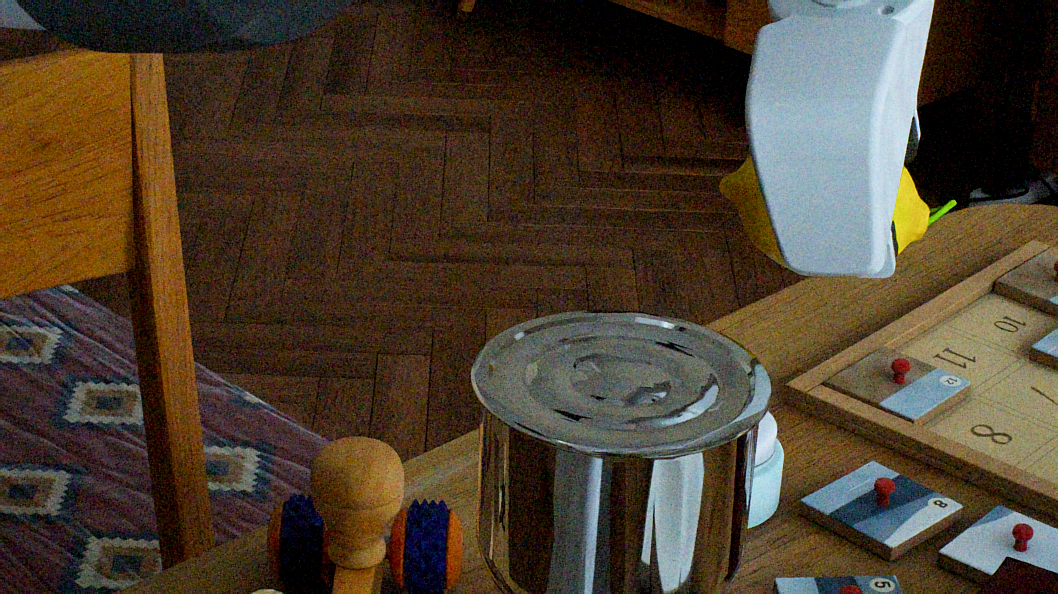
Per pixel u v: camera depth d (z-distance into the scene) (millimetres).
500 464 762
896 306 1353
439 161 3434
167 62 3766
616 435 743
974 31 3364
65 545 2424
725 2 3642
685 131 3590
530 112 3631
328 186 3332
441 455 1172
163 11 323
